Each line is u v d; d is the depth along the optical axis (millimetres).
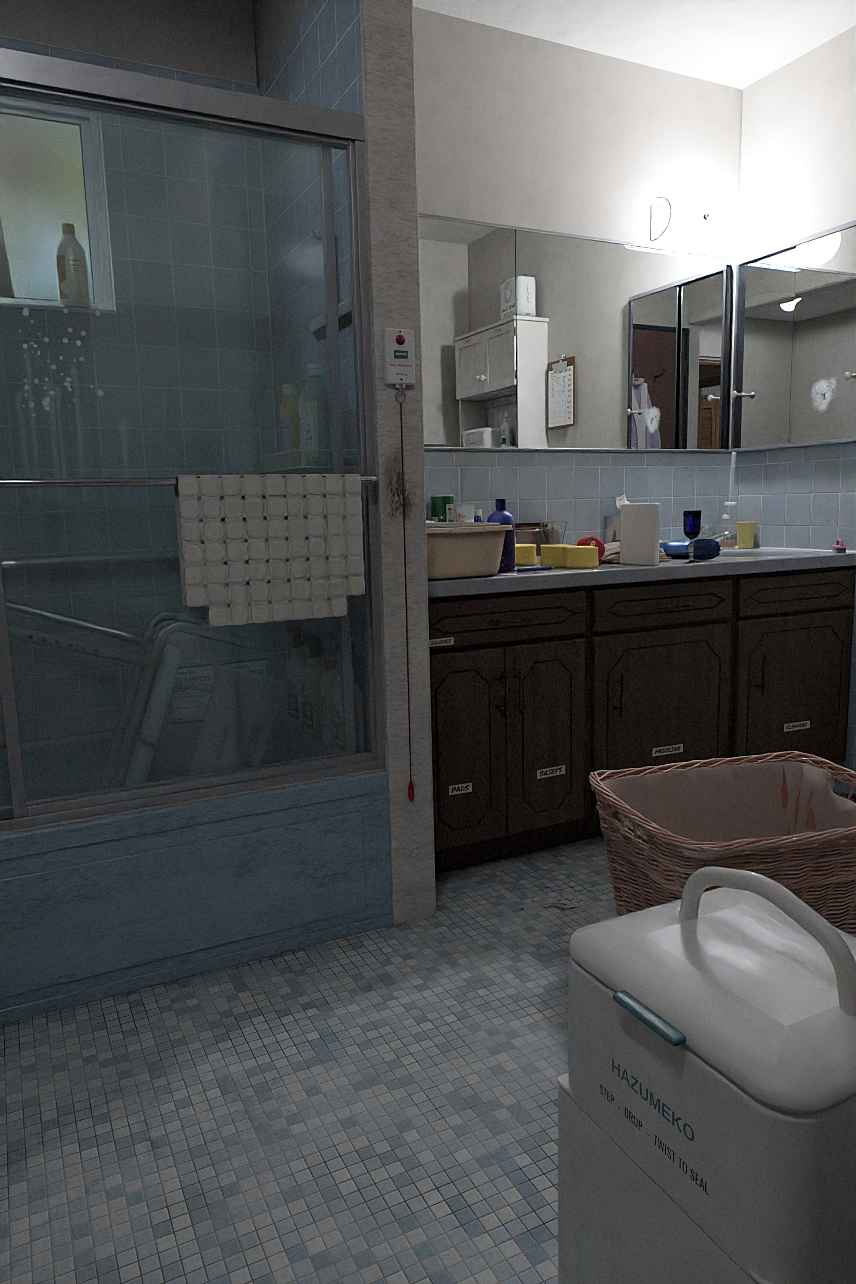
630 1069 774
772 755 2118
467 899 2206
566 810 2418
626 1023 773
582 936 849
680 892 1653
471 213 2684
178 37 2311
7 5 2133
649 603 2453
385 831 2041
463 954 1937
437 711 2193
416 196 1870
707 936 831
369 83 1788
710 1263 702
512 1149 1348
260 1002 1768
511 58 2675
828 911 1739
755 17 2620
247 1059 1585
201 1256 1169
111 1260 1166
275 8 2242
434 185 2619
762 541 3182
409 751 2026
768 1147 637
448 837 2257
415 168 1861
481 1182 1284
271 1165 1328
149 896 1808
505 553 2345
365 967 1892
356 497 1840
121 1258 1169
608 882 2284
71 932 1747
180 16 2307
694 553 2615
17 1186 1299
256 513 1749
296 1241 1189
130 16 2254
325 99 1990
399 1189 1275
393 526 1943
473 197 2680
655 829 1716
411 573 1978
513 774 2323
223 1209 1246
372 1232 1201
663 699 2523
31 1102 1484
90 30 2219
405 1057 1580
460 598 2203
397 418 1913
